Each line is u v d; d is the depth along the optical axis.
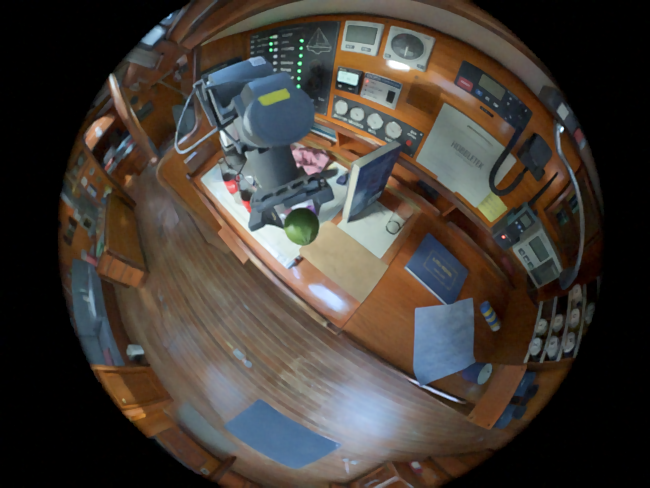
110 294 0.829
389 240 0.545
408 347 0.412
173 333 0.998
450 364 0.374
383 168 0.423
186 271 1.260
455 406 0.296
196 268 1.282
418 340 0.419
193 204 0.767
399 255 0.526
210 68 0.340
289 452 0.601
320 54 0.318
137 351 0.681
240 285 1.261
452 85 0.213
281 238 0.534
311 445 0.674
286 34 0.280
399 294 0.478
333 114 0.480
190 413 0.612
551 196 0.159
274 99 0.106
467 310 0.450
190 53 0.221
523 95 0.091
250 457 0.469
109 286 0.879
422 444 0.587
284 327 1.158
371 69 0.298
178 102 1.267
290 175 0.211
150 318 0.996
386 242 0.542
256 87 0.093
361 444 0.684
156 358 0.816
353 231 0.552
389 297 0.474
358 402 0.913
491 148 0.234
